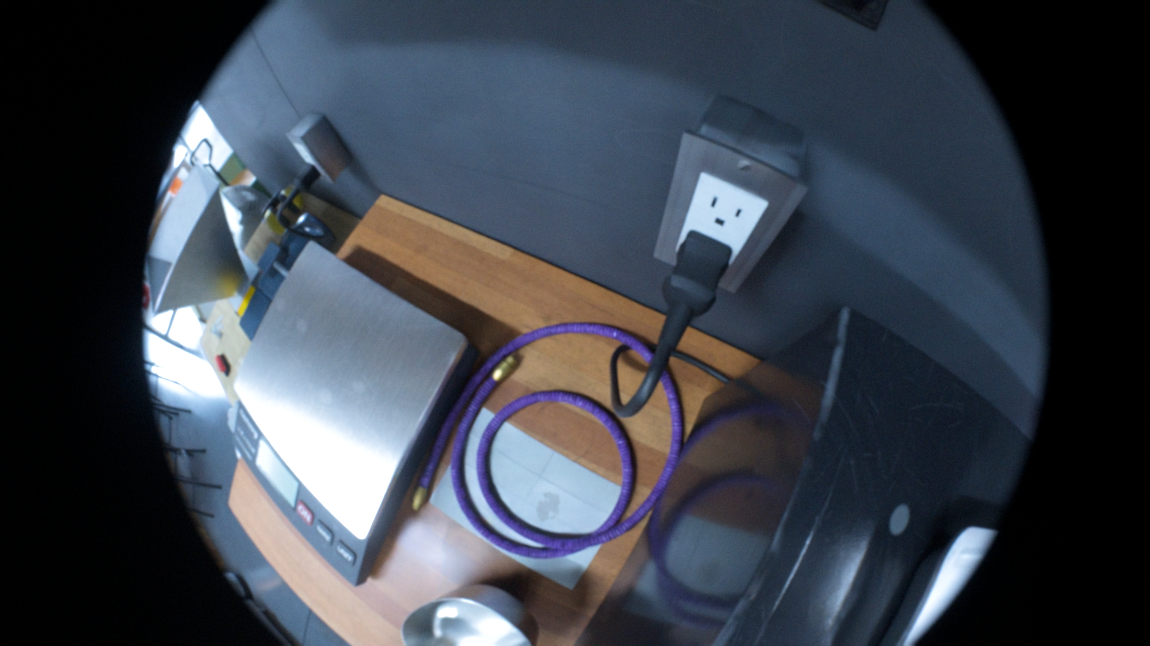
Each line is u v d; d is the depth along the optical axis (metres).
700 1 0.114
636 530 0.328
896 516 0.100
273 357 0.322
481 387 0.370
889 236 0.169
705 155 0.145
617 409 0.216
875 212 0.163
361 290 0.353
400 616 0.275
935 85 0.080
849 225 0.183
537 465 0.352
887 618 0.080
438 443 0.348
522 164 0.291
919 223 0.146
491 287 0.426
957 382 0.120
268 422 0.292
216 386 1.216
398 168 0.396
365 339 0.332
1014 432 0.104
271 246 0.510
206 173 0.354
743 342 0.388
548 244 0.404
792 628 0.087
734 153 0.136
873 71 0.098
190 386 1.194
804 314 0.286
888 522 0.100
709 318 0.379
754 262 0.192
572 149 0.249
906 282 0.187
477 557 0.313
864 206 0.165
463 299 0.420
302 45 0.214
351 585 0.282
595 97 0.197
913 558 0.090
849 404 0.120
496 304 0.418
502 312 0.414
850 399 0.121
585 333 0.405
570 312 0.414
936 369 0.123
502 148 0.282
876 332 0.131
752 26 0.114
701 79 0.155
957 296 0.161
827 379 0.127
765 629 0.088
